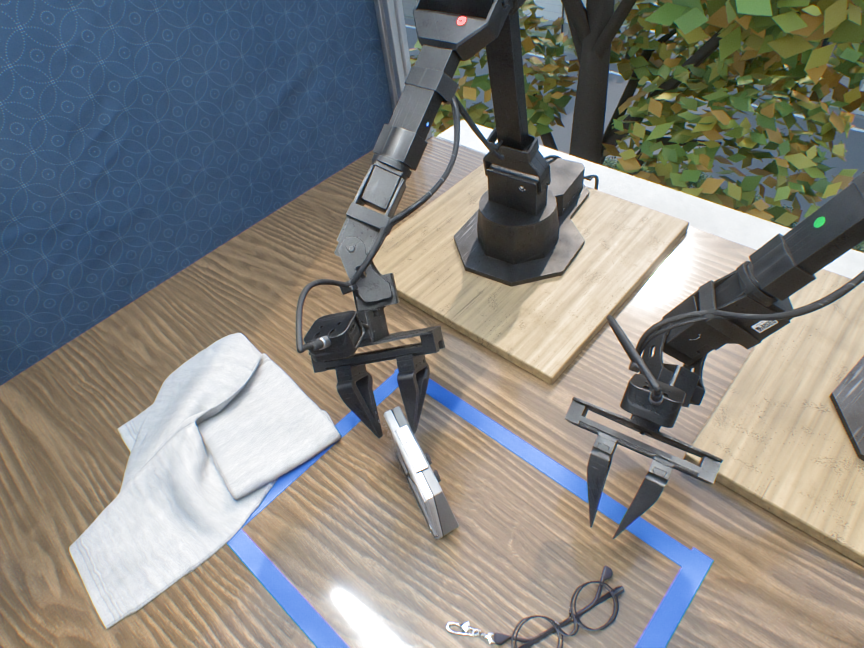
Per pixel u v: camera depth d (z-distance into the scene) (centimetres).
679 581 57.6
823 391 69.0
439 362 81.4
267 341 88.3
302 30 100.9
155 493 69.0
